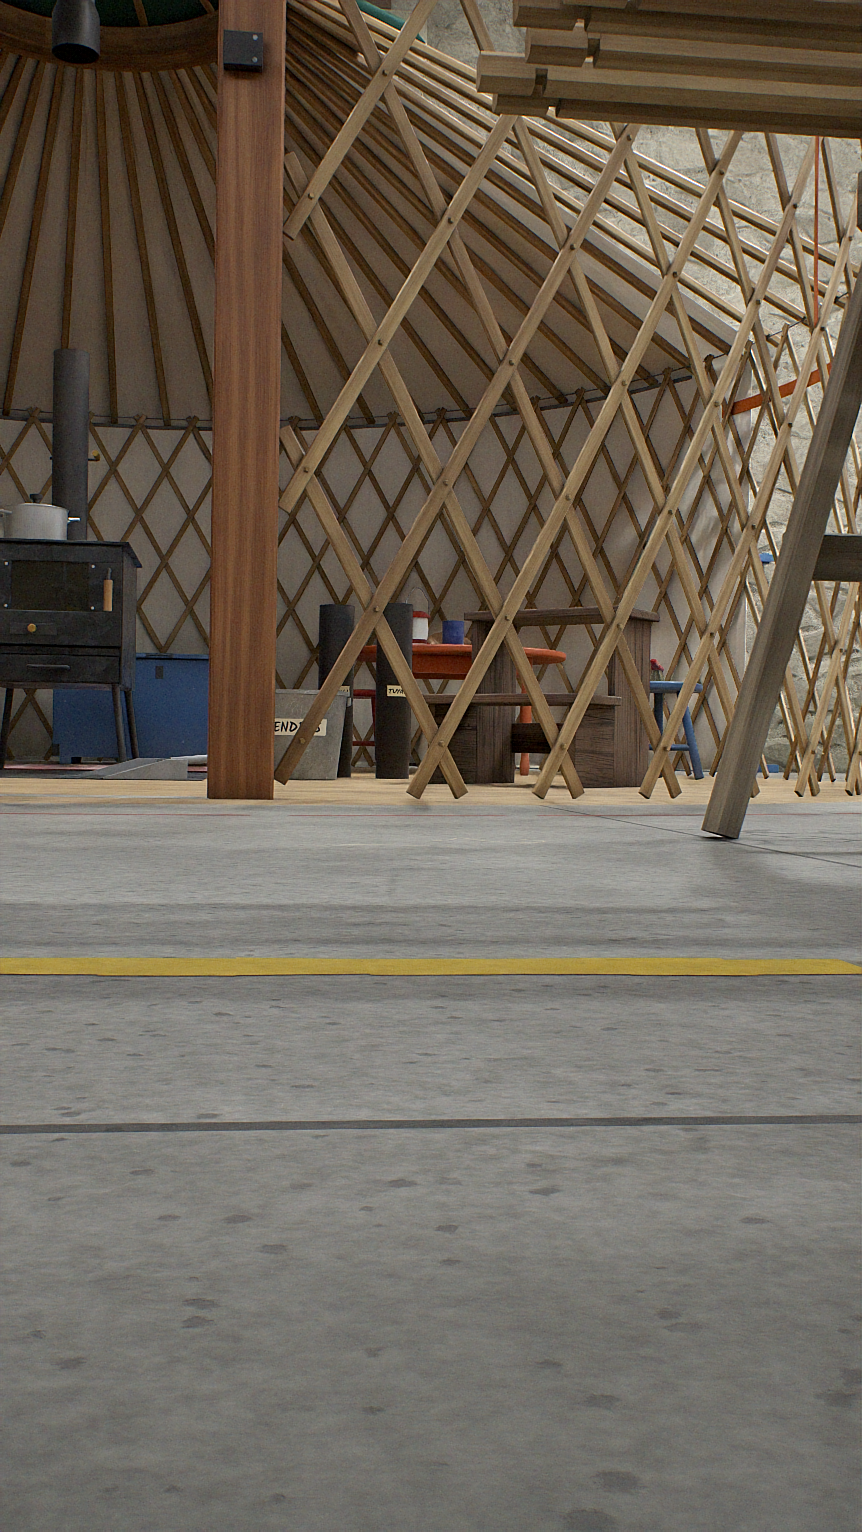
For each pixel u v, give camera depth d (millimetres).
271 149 2368
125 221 6117
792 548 1575
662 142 8671
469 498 6960
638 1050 437
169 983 545
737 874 1098
